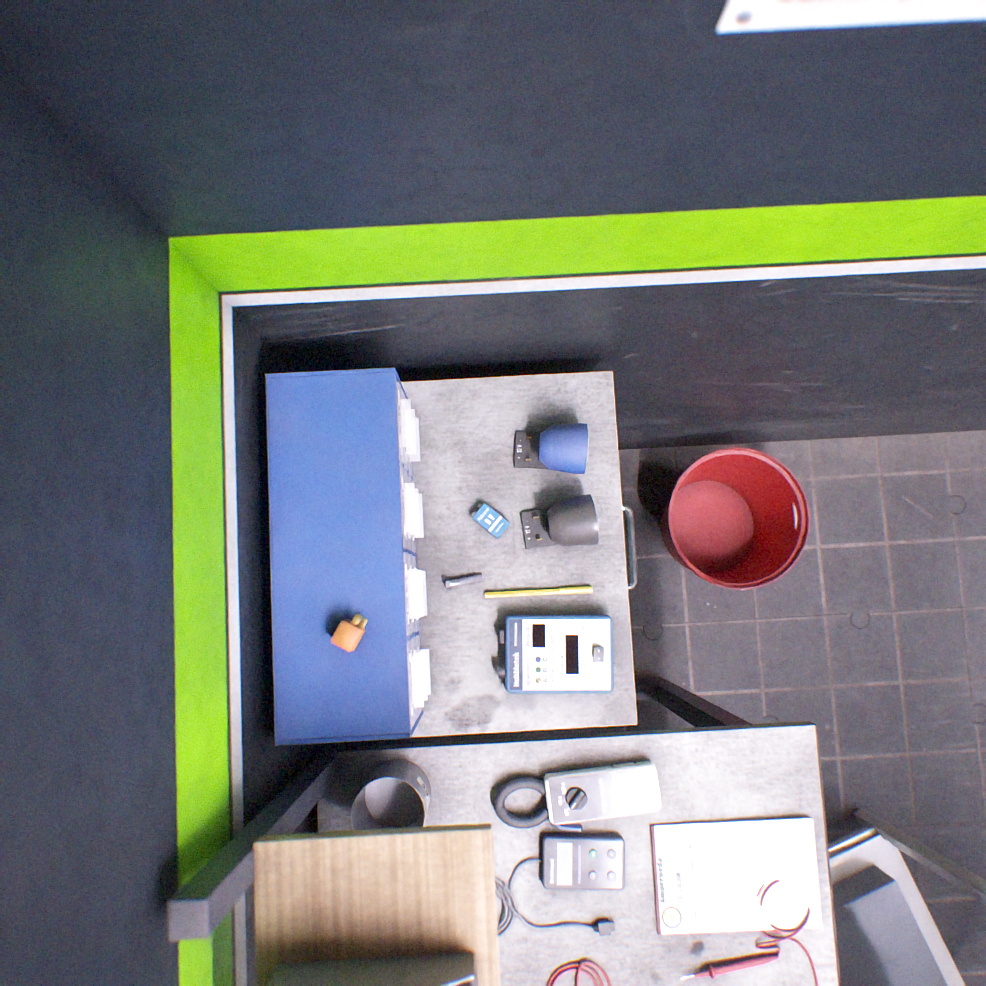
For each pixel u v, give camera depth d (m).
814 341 1.179
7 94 0.489
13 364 0.480
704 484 2.045
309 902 0.731
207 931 0.616
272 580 0.947
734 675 2.002
